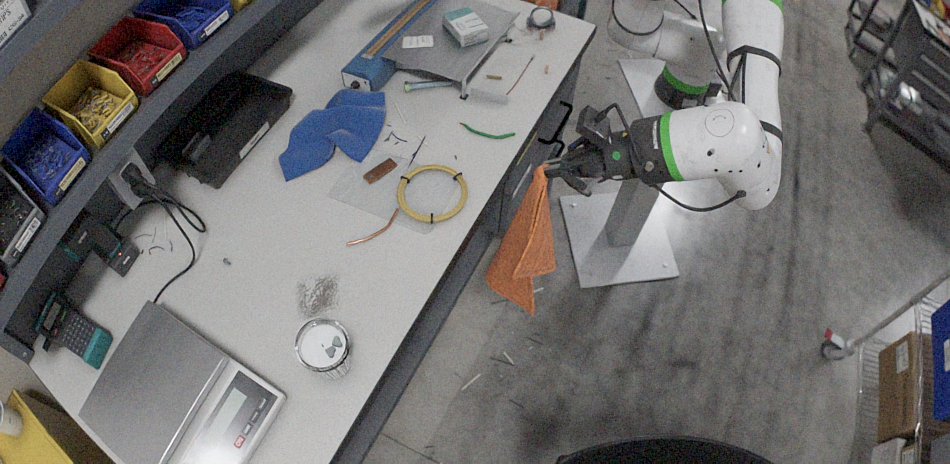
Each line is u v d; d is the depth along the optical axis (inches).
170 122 43.03
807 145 94.71
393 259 39.44
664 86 53.76
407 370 63.99
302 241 40.05
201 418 30.73
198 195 42.12
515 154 44.36
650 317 76.22
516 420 68.93
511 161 44.02
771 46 30.17
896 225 85.90
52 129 27.83
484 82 48.53
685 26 46.88
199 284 38.07
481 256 72.59
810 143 95.07
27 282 24.50
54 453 30.97
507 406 69.85
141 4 31.77
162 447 28.59
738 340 74.37
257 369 35.06
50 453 30.91
